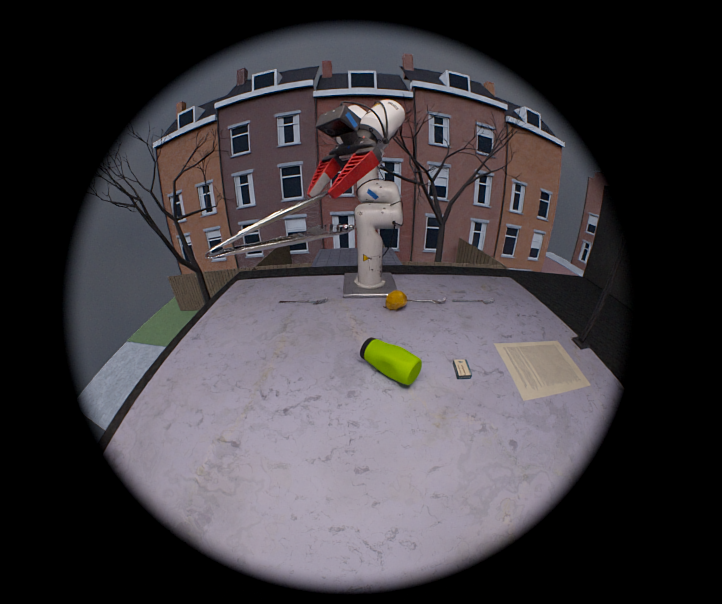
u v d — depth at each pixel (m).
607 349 1.374
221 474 0.257
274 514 0.213
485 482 0.232
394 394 0.423
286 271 3.502
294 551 0.164
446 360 0.497
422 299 0.763
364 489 0.257
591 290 2.776
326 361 0.515
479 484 0.232
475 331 0.587
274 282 0.932
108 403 3.391
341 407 0.401
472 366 0.469
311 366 0.501
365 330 0.618
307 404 0.407
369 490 0.255
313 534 0.191
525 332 0.559
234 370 0.481
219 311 0.729
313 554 0.162
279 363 0.508
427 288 0.839
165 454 0.258
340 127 0.278
